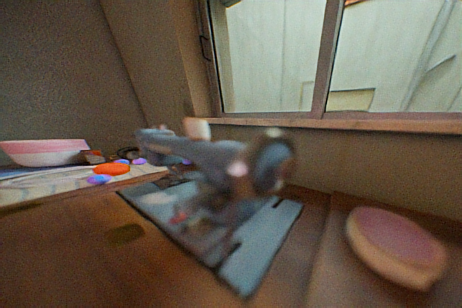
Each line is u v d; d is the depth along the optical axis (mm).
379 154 305
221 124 520
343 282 129
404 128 246
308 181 426
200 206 147
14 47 480
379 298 118
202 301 120
